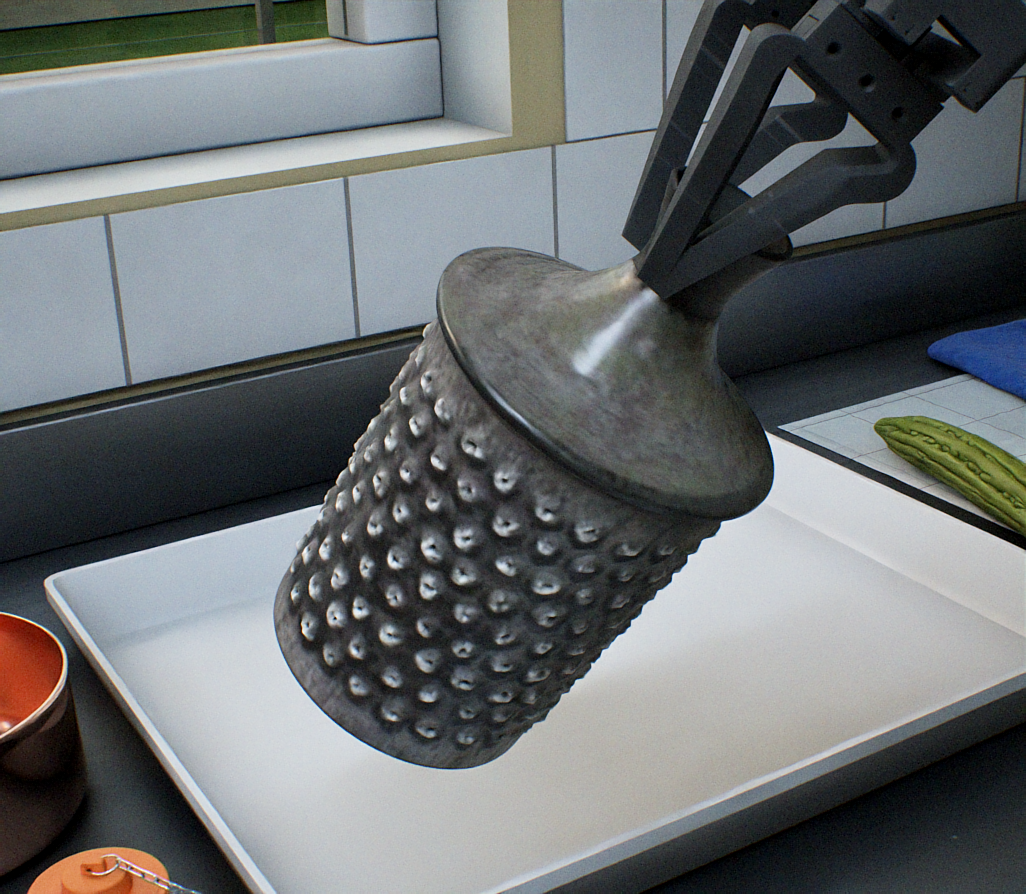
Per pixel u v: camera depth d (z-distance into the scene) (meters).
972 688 0.637
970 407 1.051
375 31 1.013
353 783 0.652
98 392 0.890
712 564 0.835
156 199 0.876
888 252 1.168
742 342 1.119
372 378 0.966
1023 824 0.612
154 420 0.898
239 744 0.684
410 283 0.977
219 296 0.912
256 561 0.821
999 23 0.343
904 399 1.070
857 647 0.744
